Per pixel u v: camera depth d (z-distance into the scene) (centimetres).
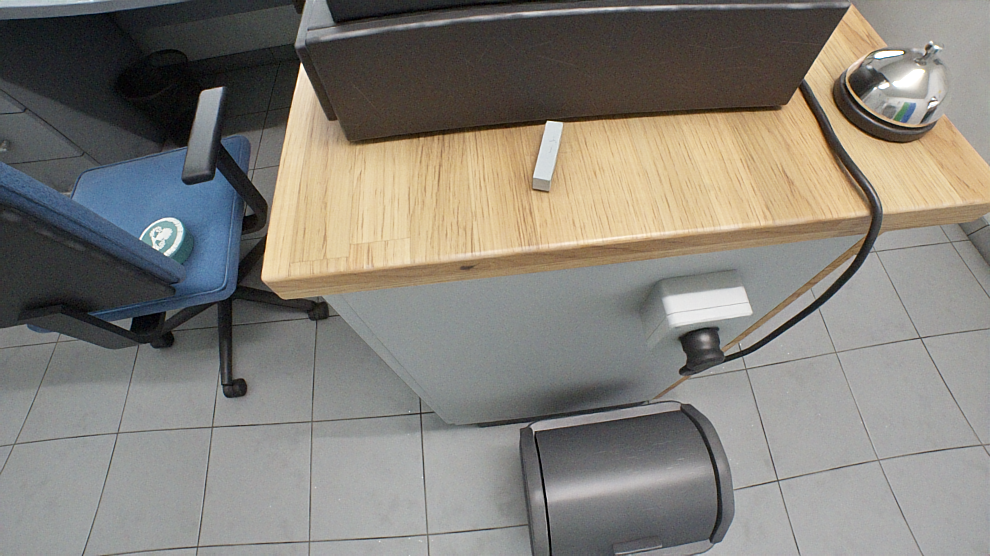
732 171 32.3
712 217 30.5
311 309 124.5
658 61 29.9
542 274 37.7
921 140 33.5
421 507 106.5
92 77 133.2
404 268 29.9
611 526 63.3
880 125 32.7
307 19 28.5
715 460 65.0
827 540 98.9
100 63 136.6
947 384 114.8
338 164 33.5
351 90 29.4
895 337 121.7
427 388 69.6
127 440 114.1
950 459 106.1
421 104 31.3
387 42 26.5
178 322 121.3
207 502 106.8
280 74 181.3
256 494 107.9
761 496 104.4
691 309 39.9
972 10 129.9
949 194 31.0
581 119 34.8
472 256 29.7
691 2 26.4
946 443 107.8
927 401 112.9
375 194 32.1
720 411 114.8
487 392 76.7
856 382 116.3
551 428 77.4
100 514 105.6
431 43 27.0
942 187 31.3
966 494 102.4
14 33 111.9
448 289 38.3
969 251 134.1
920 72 30.5
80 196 96.2
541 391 81.0
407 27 25.8
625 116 34.9
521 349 56.0
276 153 160.5
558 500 63.9
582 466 66.7
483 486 108.7
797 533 100.0
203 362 124.5
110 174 99.1
